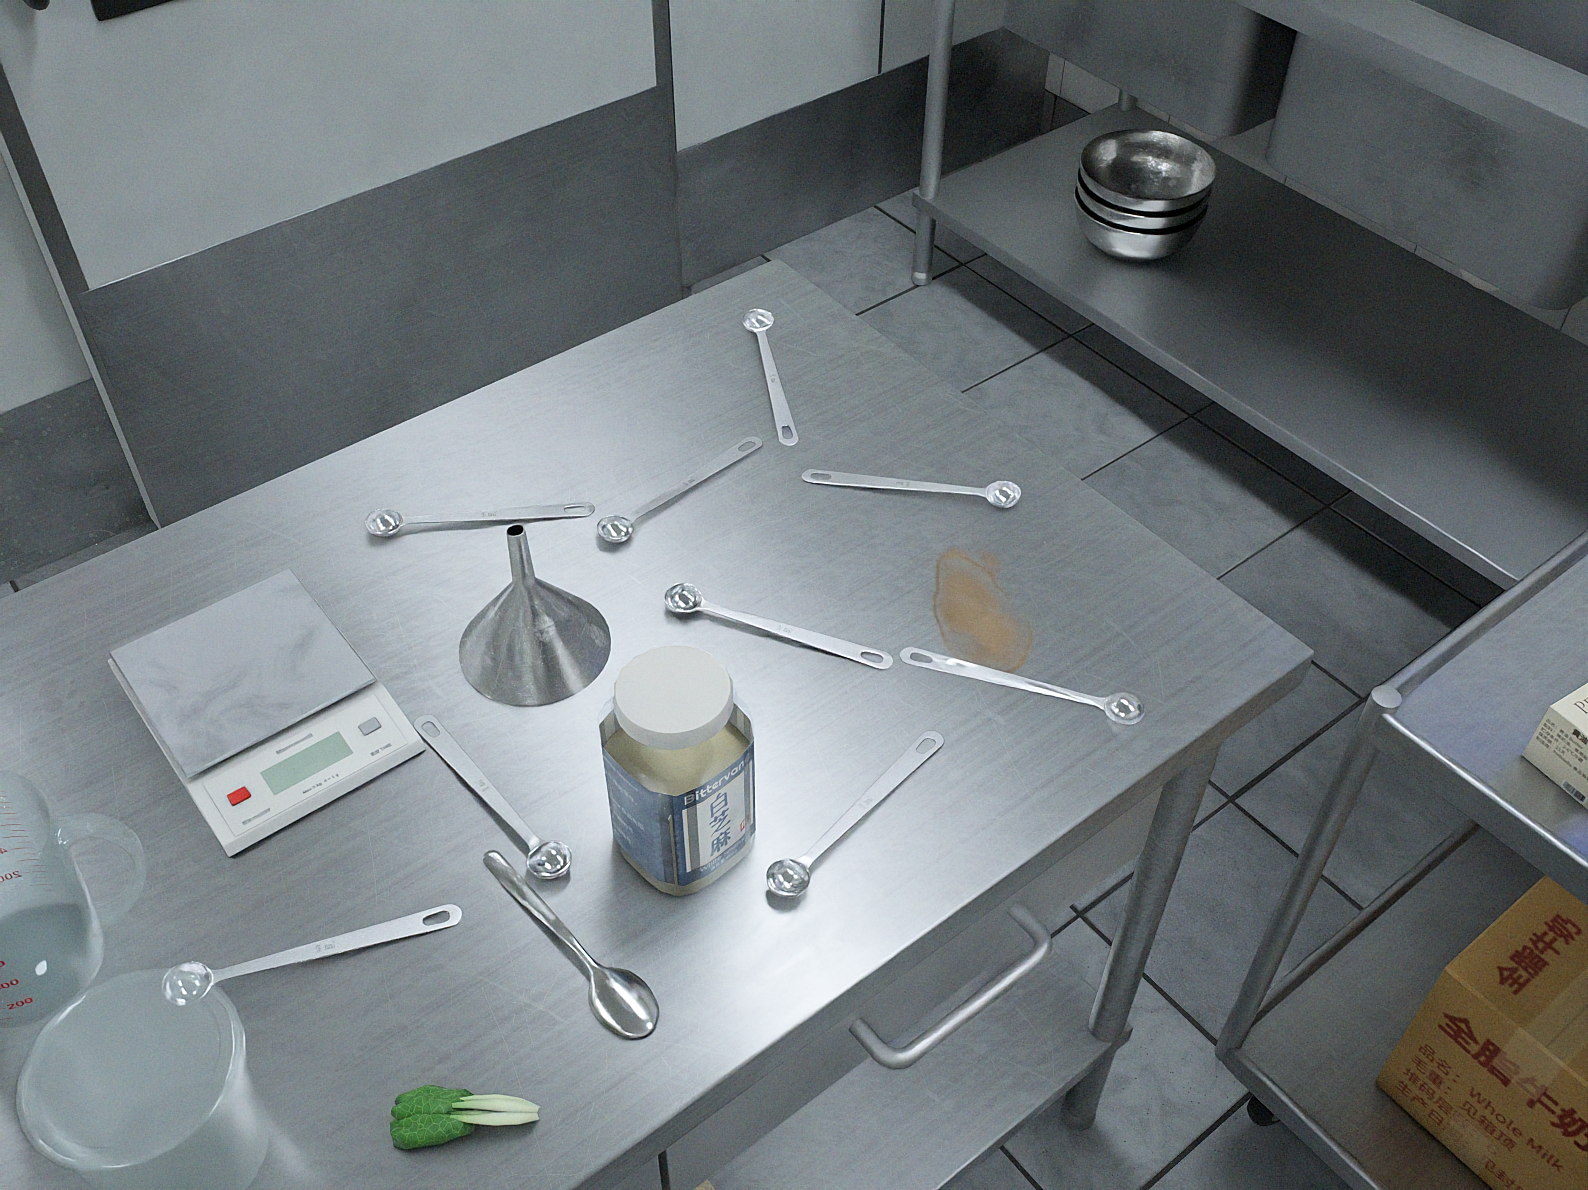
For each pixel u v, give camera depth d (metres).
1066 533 1.297
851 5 2.872
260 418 2.459
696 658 0.974
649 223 2.745
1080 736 1.143
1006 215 2.850
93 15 1.943
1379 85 2.094
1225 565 2.488
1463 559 2.249
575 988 0.994
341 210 2.332
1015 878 1.073
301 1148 0.918
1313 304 2.657
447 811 1.092
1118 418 2.749
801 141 2.993
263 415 2.460
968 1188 1.769
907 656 1.196
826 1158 1.568
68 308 2.190
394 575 1.257
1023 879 1.085
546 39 2.388
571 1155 0.916
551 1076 0.952
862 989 1.011
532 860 1.054
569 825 1.084
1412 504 2.298
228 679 1.138
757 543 1.286
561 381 1.438
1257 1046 1.680
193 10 2.019
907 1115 1.601
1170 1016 1.924
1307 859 1.407
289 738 1.109
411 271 2.479
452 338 2.613
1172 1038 1.903
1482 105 1.874
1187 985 1.955
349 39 2.181
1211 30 2.277
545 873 1.053
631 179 2.659
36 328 2.231
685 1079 0.951
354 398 2.555
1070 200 2.887
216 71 2.086
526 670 1.153
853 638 1.211
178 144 2.112
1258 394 2.481
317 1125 0.928
